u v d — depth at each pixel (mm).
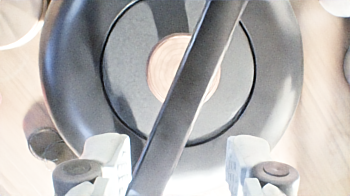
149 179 155
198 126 229
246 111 230
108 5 206
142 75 217
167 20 213
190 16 215
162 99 202
